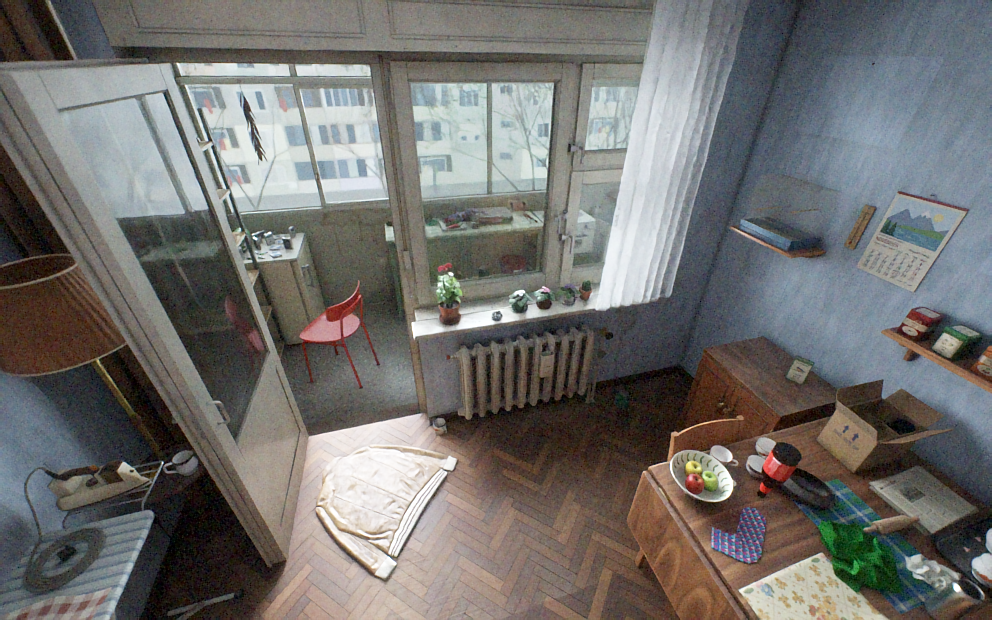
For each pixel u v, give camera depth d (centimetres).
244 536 213.4
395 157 194.4
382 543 211.0
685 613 155.1
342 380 318.2
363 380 318.5
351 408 293.5
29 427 140.6
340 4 149.8
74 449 157.5
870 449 161.0
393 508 227.2
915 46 160.9
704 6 164.0
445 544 213.7
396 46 161.5
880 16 170.3
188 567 202.3
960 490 162.8
